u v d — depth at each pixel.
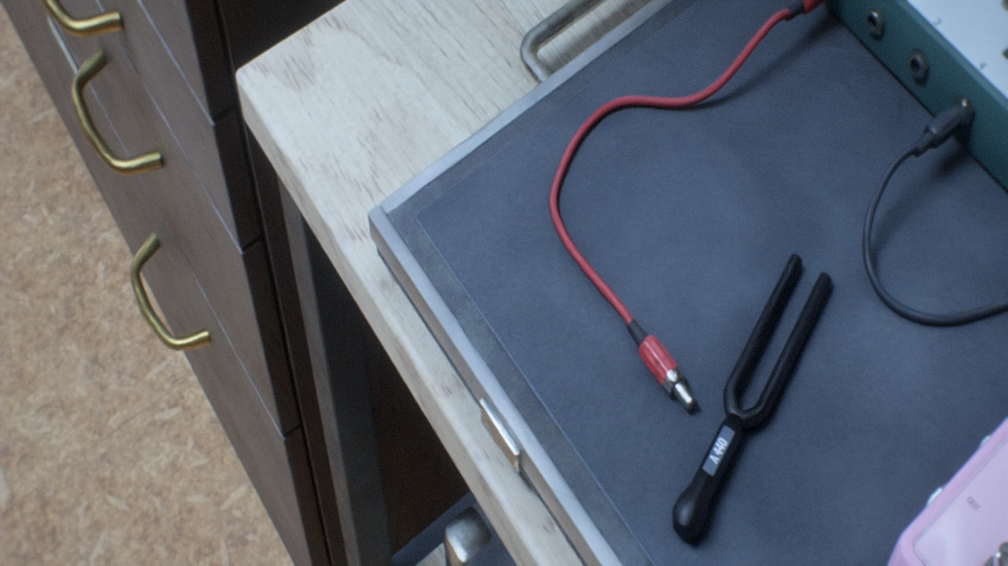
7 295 1.560
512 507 0.555
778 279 0.567
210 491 1.435
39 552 1.398
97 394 1.494
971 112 0.588
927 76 0.606
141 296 1.179
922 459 0.528
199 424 1.476
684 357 0.551
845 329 0.559
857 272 0.573
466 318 0.565
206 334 1.160
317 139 0.653
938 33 0.594
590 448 0.530
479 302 0.564
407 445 1.163
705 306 0.564
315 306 0.774
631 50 0.643
